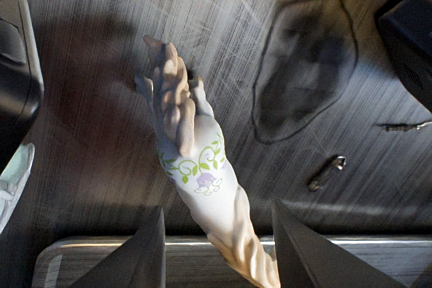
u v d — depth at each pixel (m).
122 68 0.279
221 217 0.264
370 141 0.367
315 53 0.304
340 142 0.360
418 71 0.283
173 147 0.237
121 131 0.307
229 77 0.300
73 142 0.303
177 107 0.226
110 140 0.309
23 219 0.334
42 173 0.313
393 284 0.135
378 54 0.317
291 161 0.360
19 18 0.181
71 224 0.347
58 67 0.269
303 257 0.154
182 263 0.400
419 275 0.505
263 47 0.293
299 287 0.158
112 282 0.150
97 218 0.350
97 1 0.252
